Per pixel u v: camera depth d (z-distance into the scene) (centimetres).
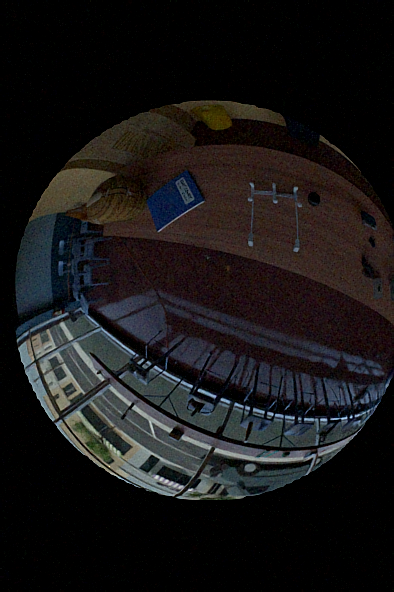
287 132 80.8
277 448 96.4
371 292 42.1
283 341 171.8
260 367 191.5
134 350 258.7
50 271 217.3
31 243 112.7
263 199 54.1
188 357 231.7
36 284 173.6
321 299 143.2
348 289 48.7
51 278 226.2
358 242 40.5
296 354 168.7
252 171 51.1
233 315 187.7
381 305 39.1
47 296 221.9
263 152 44.9
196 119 108.2
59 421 48.4
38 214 80.2
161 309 226.7
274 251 59.0
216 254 176.5
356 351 130.7
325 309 143.4
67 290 291.8
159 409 132.9
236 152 49.6
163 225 72.4
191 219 68.2
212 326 202.0
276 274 157.5
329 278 52.0
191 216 67.7
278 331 171.5
